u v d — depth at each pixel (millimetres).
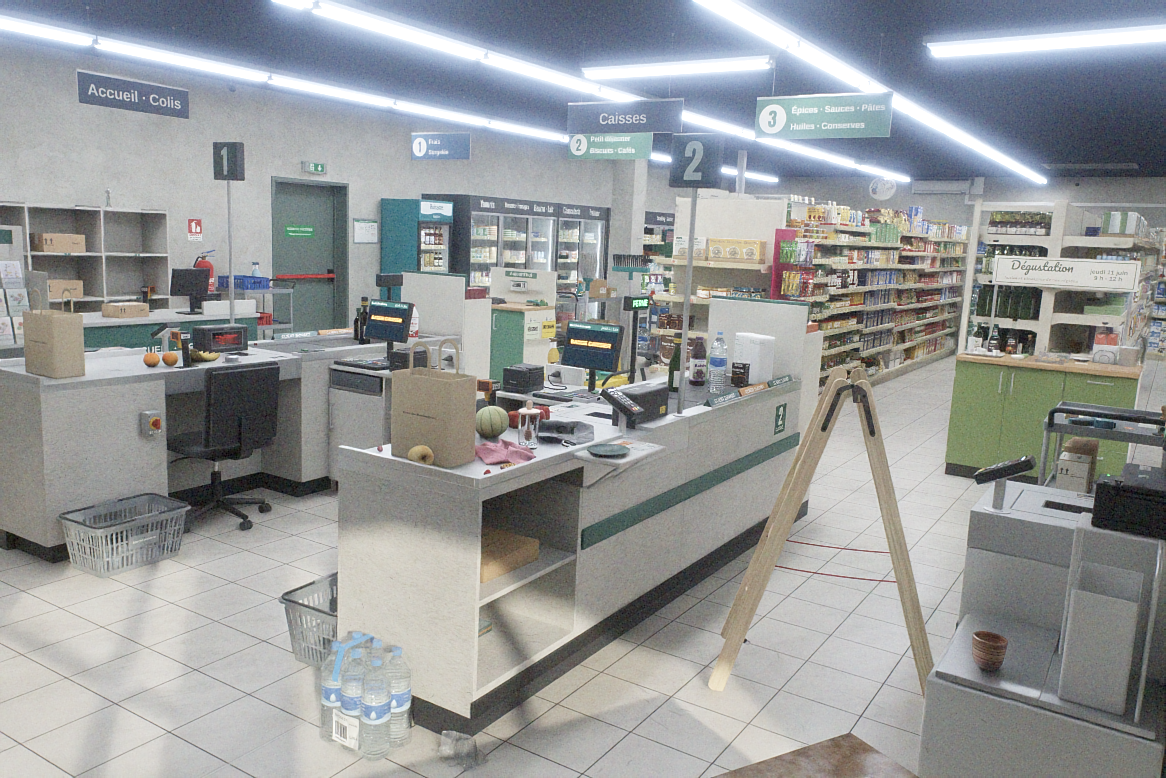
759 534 5072
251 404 4827
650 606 4024
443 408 3028
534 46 6591
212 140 9077
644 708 3253
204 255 8996
